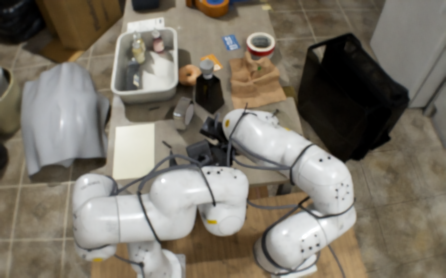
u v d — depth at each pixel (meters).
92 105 1.914
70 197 1.766
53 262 1.566
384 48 2.150
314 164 0.557
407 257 1.578
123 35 1.176
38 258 1.573
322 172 0.539
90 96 1.936
